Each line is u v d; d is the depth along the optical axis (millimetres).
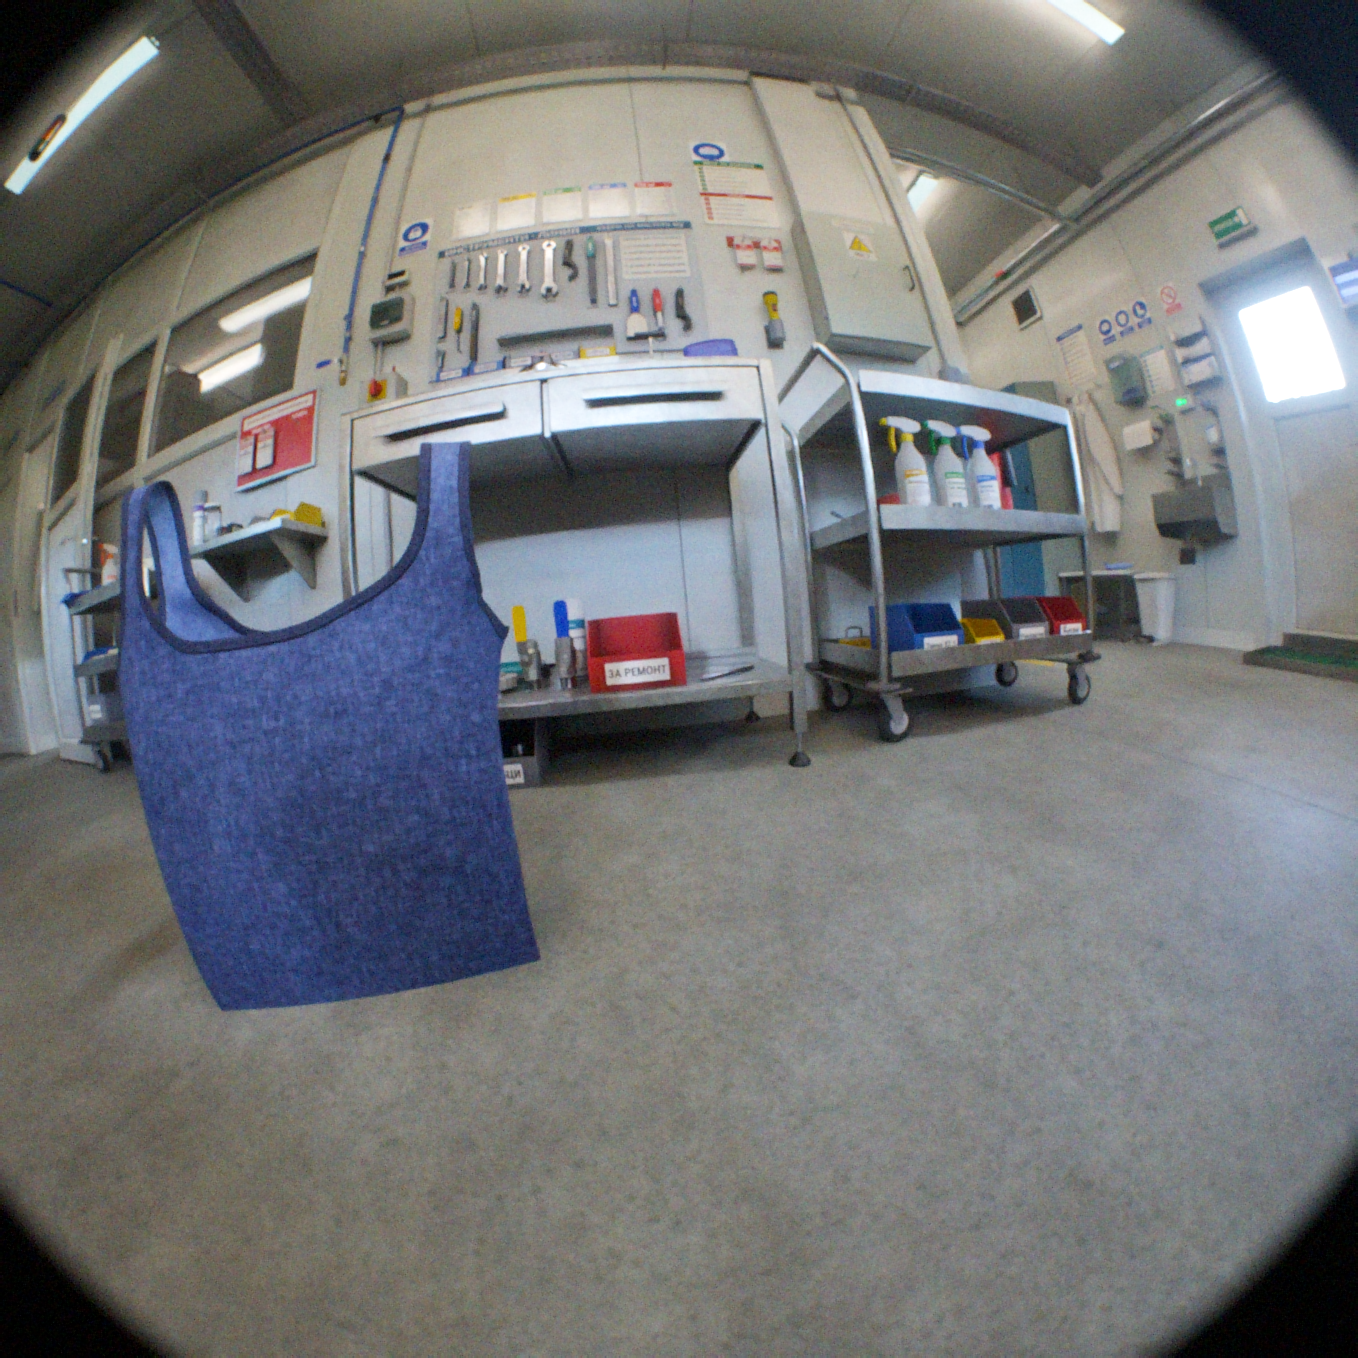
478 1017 370
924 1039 292
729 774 1026
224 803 323
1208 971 199
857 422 968
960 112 1092
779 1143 226
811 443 1408
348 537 911
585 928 525
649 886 614
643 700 991
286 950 339
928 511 990
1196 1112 91
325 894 365
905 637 1073
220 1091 193
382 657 398
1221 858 324
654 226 1301
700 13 825
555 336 1330
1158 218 972
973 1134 186
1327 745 363
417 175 1194
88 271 757
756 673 1078
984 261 2616
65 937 262
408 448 899
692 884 610
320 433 1322
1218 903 265
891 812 737
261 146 859
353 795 384
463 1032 348
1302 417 720
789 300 1377
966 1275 81
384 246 1239
